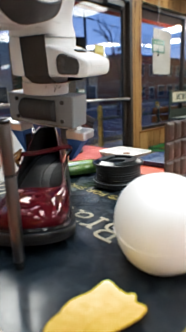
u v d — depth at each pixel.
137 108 3.596
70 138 0.404
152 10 3.617
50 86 0.383
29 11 0.283
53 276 0.255
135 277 0.248
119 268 0.262
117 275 0.252
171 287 0.234
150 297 0.224
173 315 0.205
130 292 0.230
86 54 0.360
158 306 0.214
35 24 0.312
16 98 0.419
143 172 0.588
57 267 0.268
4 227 0.287
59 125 0.401
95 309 0.208
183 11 4.000
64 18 0.359
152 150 3.693
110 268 0.263
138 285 0.238
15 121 0.455
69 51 0.350
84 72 0.342
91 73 0.349
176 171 0.364
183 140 0.368
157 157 0.706
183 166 0.377
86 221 0.364
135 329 0.194
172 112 4.092
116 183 0.472
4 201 0.316
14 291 0.238
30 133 0.462
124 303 0.211
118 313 0.202
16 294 0.235
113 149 0.808
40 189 0.325
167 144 0.342
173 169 0.363
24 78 0.390
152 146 3.809
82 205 0.419
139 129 3.686
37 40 0.342
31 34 0.348
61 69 0.353
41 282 0.248
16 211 0.252
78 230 0.341
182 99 4.220
